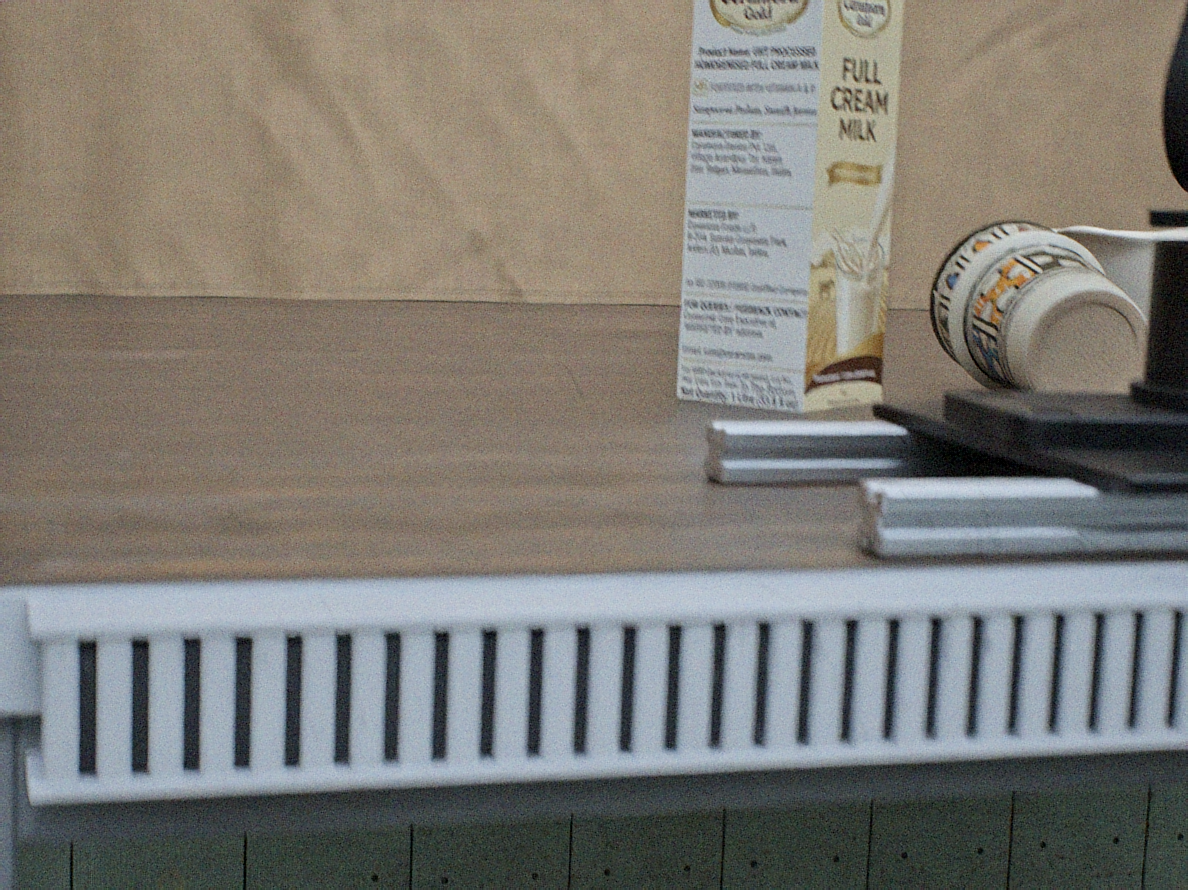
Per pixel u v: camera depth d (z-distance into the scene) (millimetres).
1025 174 1756
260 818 568
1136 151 1790
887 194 1013
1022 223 1088
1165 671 595
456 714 538
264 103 1580
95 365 1067
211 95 1571
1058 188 1770
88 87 1543
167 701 516
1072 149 1769
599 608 546
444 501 688
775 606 558
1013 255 1048
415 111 1616
